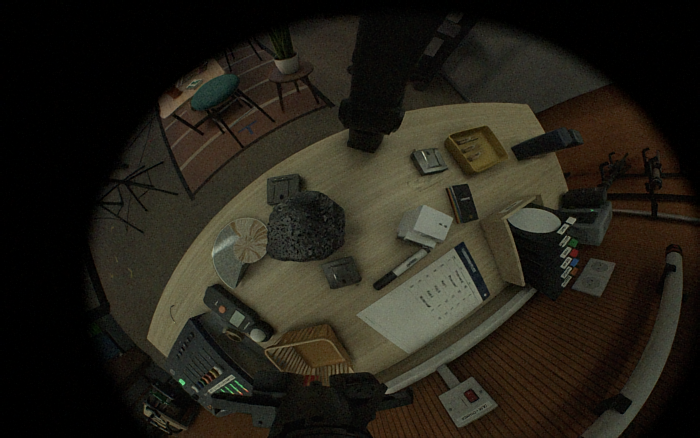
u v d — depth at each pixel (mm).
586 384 128
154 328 166
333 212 187
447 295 372
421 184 276
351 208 260
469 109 230
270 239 148
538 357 235
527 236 254
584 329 206
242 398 66
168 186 465
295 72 291
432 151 241
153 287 620
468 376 294
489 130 235
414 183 272
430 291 355
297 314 292
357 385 110
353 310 322
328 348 332
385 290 326
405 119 218
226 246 195
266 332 258
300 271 270
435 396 287
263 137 657
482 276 386
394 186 266
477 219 304
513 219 301
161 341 180
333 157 220
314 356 330
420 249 313
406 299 345
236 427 350
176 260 696
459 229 327
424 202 290
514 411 174
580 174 782
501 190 325
